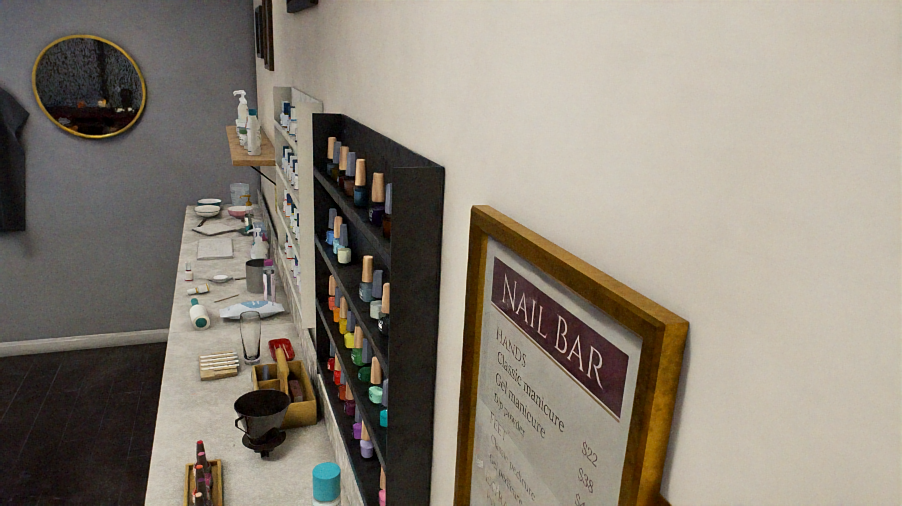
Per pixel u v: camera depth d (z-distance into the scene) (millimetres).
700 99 352
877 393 265
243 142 2899
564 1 479
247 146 2675
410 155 862
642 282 410
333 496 1175
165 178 3821
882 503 266
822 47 280
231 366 1901
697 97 354
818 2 280
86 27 3461
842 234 276
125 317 3988
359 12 1127
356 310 980
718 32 336
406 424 839
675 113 371
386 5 955
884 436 264
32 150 3552
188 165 3842
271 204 3302
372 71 1062
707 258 354
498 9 588
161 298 4025
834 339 283
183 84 3701
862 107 264
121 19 3503
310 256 1658
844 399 280
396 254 762
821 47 280
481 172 649
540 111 524
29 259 3711
